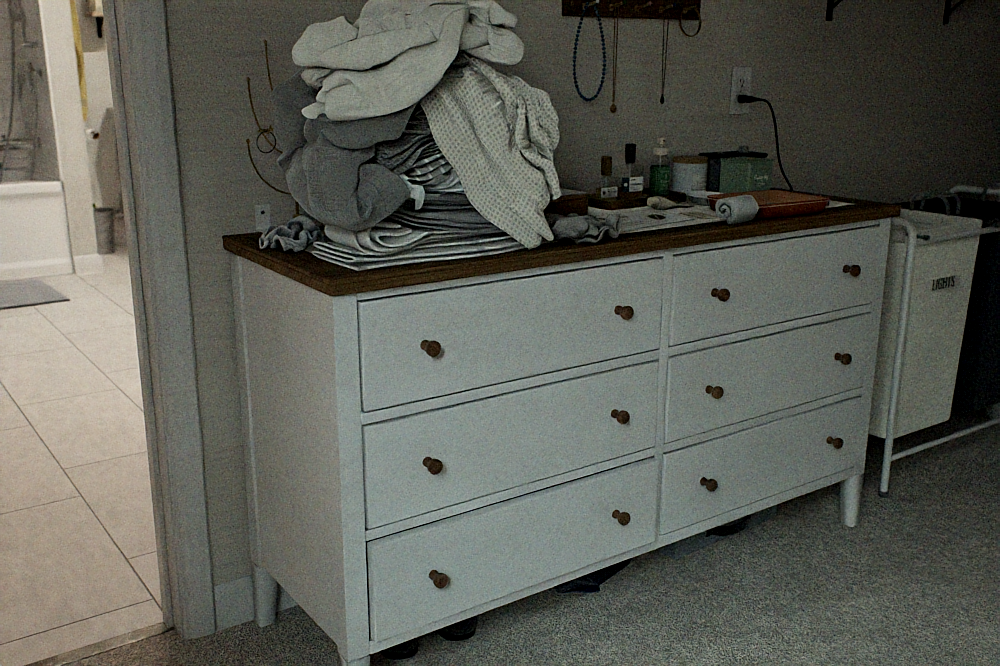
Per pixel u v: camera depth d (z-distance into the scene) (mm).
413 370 1572
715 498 2081
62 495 2551
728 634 1964
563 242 1747
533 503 1767
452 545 1680
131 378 3461
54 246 4986
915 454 2862
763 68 2525
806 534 2377
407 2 1563
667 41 2320
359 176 1462
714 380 1998
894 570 2216
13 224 4858
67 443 2887
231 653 1888
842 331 2211
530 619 2008
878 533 2386
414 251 1583
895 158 2929
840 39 2671
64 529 2371
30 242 4919
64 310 4354
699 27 2320
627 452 1897
